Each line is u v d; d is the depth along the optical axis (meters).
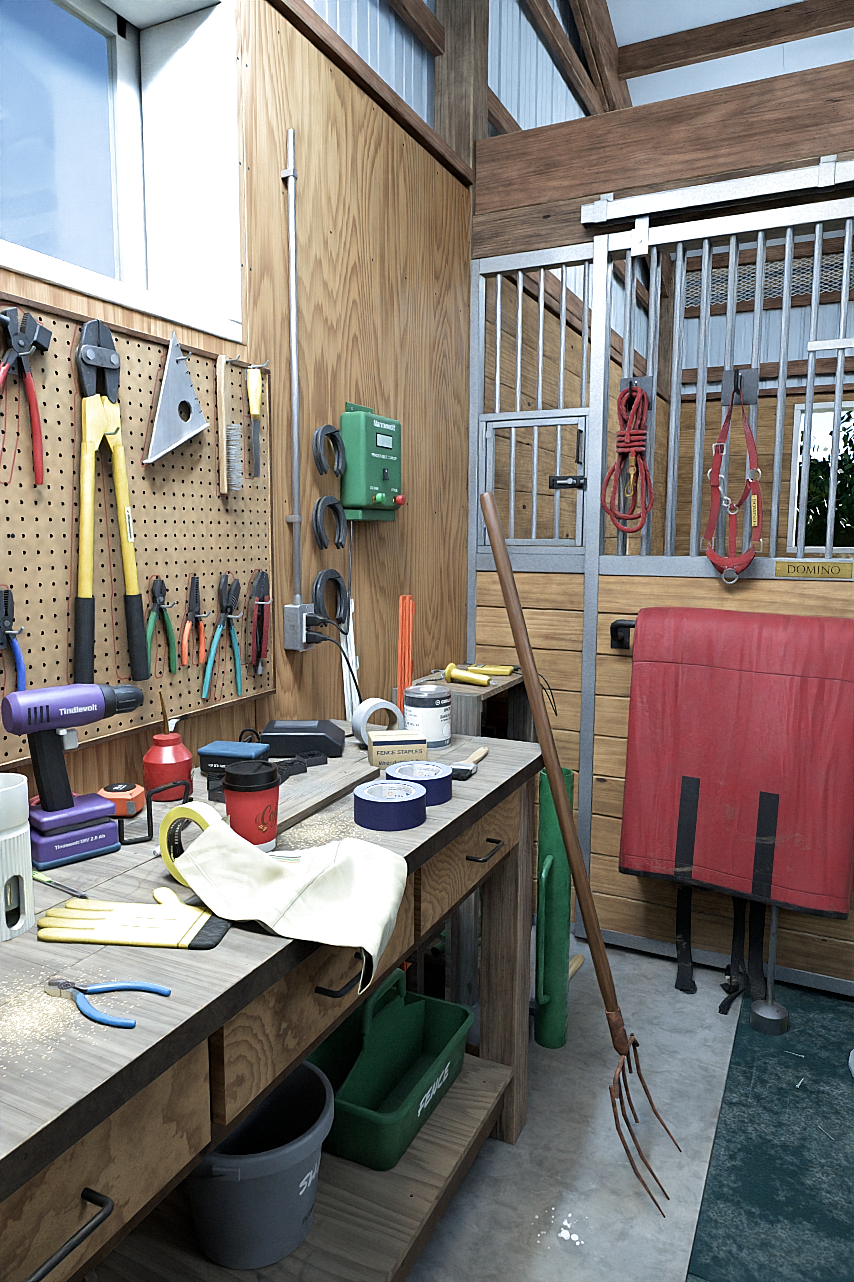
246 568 1.772
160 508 1.537
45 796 1.182
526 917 1.871
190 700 1.639
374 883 1.107
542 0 3.539
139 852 1.237
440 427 2.647
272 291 1.839
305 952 1.002
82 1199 0.749
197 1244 1.398
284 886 1.056
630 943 2.729
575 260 2.637
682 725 2.386
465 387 2.804
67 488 1.349
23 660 1.279
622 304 5.409
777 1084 2.103
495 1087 1.797
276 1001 1.005
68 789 1.203
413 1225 1.438
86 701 1.194
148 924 0.999
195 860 1.062
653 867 2.439
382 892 1.090
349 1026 1.839
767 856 2.272
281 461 1.904
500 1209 1.710
